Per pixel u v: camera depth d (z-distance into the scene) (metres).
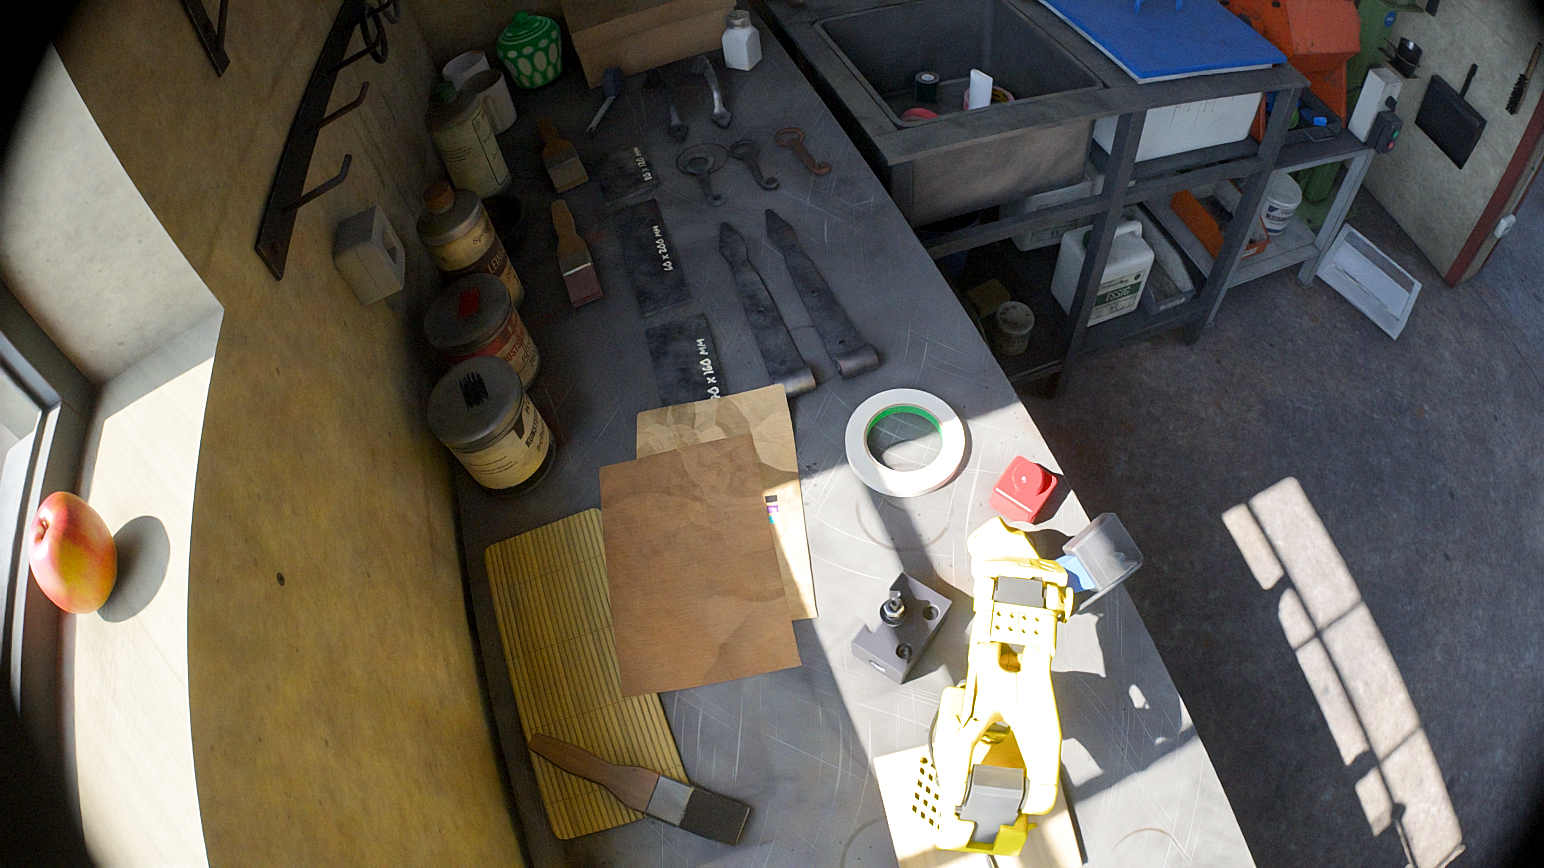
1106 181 1.282
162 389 0.370
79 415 0.354
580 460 0.787
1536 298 1.903
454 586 0.701
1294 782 1.253
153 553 0.302
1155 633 1.495
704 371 0.831
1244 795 1.263
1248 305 1.958
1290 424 1.736
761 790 0.595
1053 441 1.776
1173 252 1.768
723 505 0.744
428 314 0.764
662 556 0.719
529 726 0.630
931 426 0.777
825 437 0.780
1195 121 1.274
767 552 0.713
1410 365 1.797
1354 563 1.505
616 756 0.613
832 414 0.794
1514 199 1.602
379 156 0.817
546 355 0.869
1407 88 1.822
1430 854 1.052
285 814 0.294
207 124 0.397
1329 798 1.211
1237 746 1.326
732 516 0.737
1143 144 1.287
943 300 0.866
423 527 0.674
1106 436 1.770
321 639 0.417
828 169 0.999
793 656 0.658
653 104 1.134
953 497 0.733
